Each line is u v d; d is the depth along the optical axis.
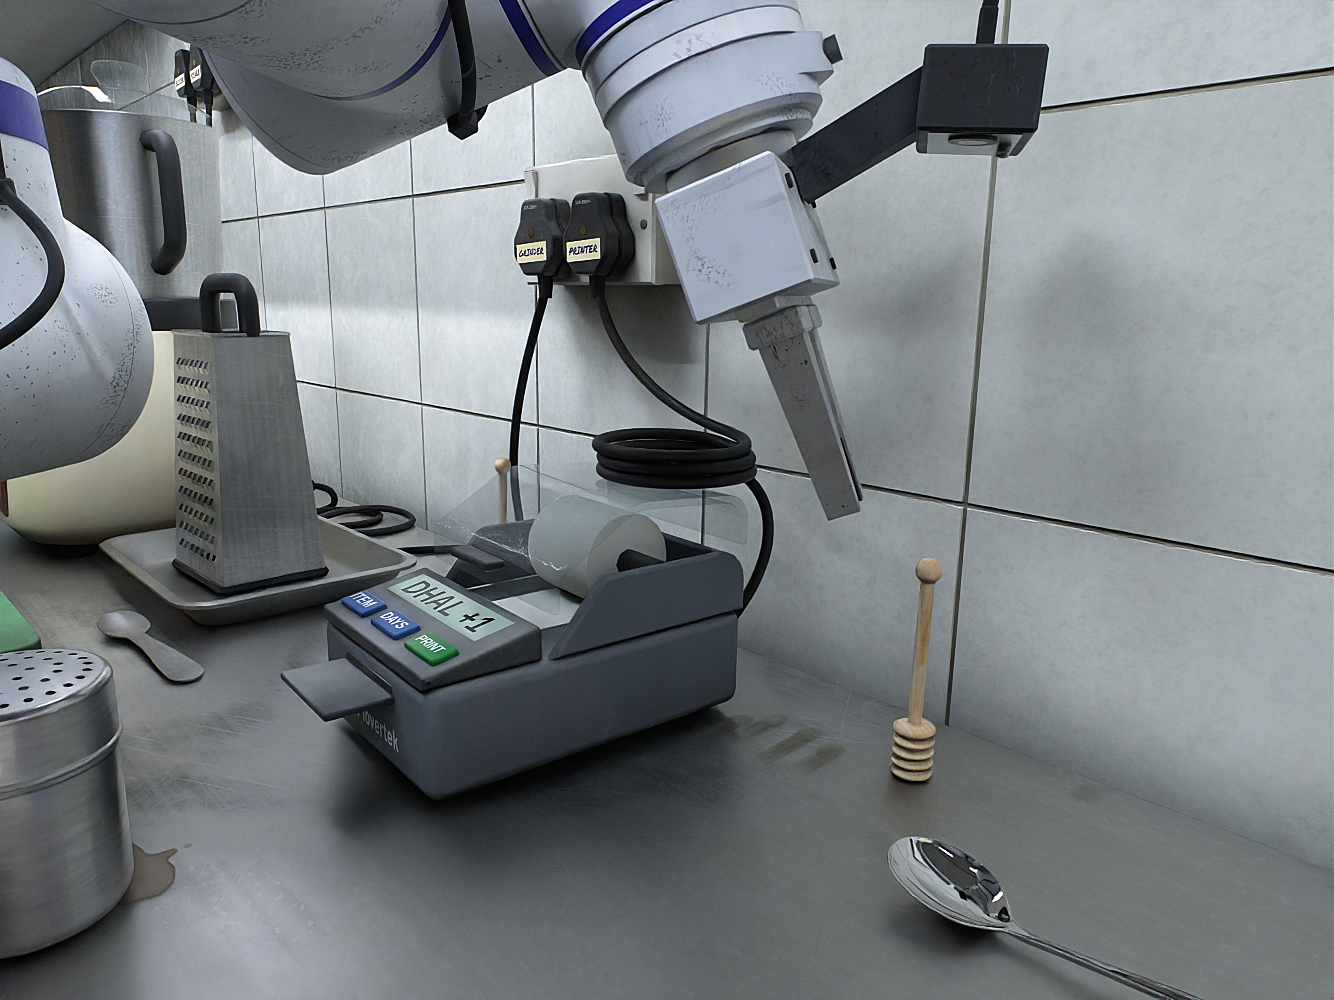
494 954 0.332
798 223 0.367
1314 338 0.384
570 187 0.666
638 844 0.400
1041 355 0.469
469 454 0.885
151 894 0.362
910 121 0.389
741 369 0.617
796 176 0.407
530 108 0.744
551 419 0.781
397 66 0.366
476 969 0.325
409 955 0.331
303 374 1.144
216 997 0.310
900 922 0.352
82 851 0.329
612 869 0.382
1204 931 0.350
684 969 0.326
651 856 0.392
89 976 0.319
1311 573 0.397
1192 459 0.424
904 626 0.551
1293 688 0.408
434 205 0.869
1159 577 0.442
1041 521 0.482
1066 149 0.446
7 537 0.876
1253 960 0.335
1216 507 0.420
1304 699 0.405
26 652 0.354
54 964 0.324
